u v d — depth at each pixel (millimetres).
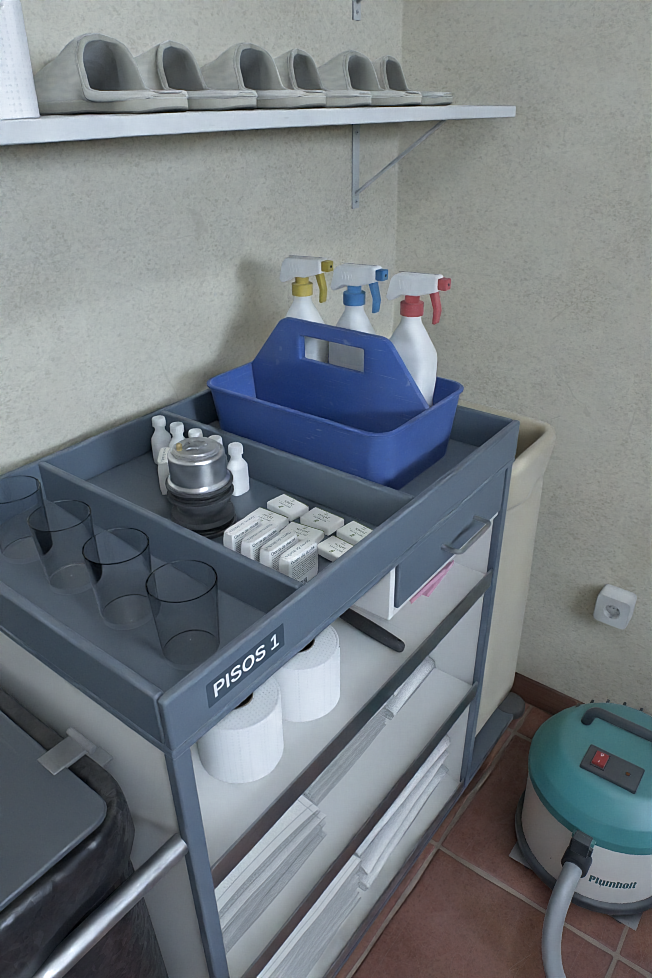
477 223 1525
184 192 1132
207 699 644
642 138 1266
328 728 950
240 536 854
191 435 1046
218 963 827
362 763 1226
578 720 1454
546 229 1440
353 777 1201
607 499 1600
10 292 947
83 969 655
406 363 1042
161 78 837
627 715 1463
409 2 1419
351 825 1120
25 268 954
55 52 897
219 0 1073
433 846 1615
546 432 1382
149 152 1057
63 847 601
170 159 1091
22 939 570
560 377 1552
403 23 1444
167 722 609
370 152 1492
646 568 1609
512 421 1108
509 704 1741
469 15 1359
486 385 1674
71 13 897
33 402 1025
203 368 1285
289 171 1312
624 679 1768
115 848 651
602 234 1377
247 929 976
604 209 1356
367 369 1049
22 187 917
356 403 1089
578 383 1532
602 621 1681
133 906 706
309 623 756
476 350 1653
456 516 1021
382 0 1377
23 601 720
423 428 1025
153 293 1143
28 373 1005
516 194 1448
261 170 1254
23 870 583
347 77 1096
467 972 1372
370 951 1411
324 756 901
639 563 1615
